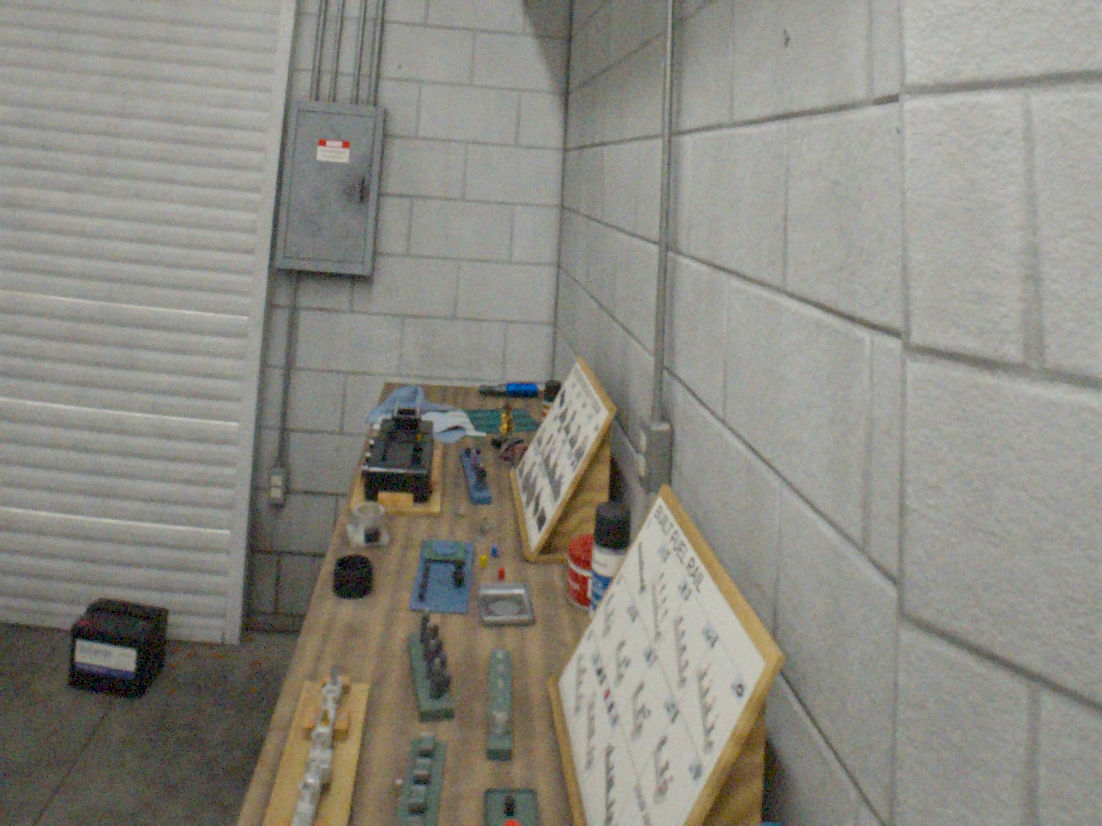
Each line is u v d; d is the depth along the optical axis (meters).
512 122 2.917
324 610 1.194
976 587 0.522
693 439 1.180
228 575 2.404
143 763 1.798
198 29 2.790
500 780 0.860
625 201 1.818
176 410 2.507
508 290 2.799
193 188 2.676
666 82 1.426
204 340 2.566
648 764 0.757
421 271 2.768
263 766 0.840
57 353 2.482
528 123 2.924
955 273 0.582
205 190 2.680
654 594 0.955
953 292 0.581
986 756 0.489
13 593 2.298
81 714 1.932
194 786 1.751
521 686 1.047
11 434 2.401
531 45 2.983
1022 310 0.535
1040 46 0.556
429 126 2.870
